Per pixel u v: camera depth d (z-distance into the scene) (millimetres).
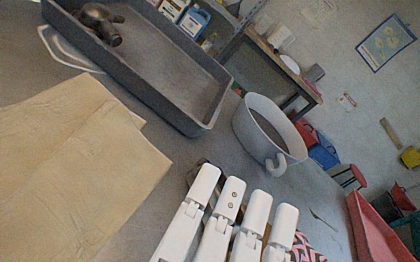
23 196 170
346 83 2174
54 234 174
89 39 344
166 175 321
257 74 2318
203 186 150
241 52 2244
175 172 336
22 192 172
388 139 2339
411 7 1732
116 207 246
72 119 278
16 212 160
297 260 358
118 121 300
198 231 298
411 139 2263
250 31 1692
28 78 262
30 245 159
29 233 162
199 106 495
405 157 2319
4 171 187
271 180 503
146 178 294
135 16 575
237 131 521
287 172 581
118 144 277
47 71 292
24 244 157
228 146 477
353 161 2572
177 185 323
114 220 236
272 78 2307
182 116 380
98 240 211
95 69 363
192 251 274
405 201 2167
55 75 299
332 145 2475
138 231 247
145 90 371
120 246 224
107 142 271
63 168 212
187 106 464
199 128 385
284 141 637
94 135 269
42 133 237
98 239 211
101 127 279
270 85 2346
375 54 1952
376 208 2353
